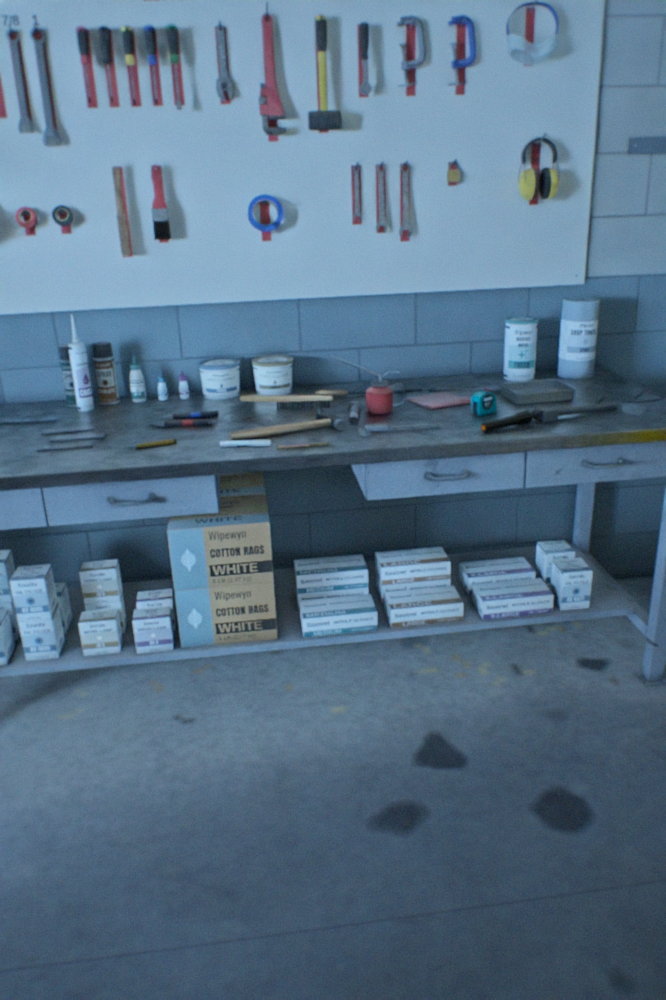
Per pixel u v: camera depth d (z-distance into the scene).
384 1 2.430
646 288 2.883
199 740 2.453
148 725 2.528
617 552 3.269
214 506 2.217
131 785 2.280
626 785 2.216
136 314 2.686
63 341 2.687
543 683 2.667
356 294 2.739
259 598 2.531
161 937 1.817
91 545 2.962
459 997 1.662
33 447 2.270
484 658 2.814
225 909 1.883
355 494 3.026
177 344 2.740
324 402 2.612
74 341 2.540
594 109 2.622
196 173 2.536
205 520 2.469
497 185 2.669
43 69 2.363
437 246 2.716
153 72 2.381
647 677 2.649
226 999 1.674
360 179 2.607
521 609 2.666
